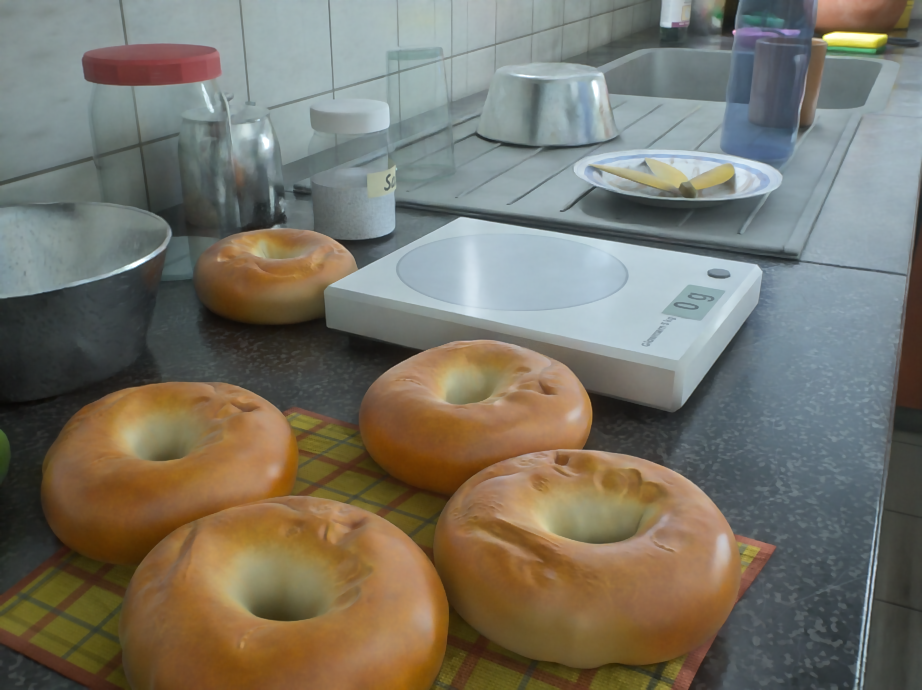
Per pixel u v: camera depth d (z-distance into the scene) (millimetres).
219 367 542
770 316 613
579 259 607
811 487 430
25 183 695
